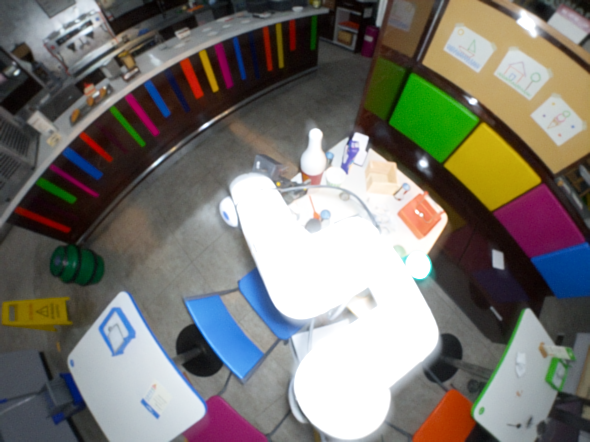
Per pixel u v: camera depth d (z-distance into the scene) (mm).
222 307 738
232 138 1803
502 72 492
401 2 364
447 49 602
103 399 460
